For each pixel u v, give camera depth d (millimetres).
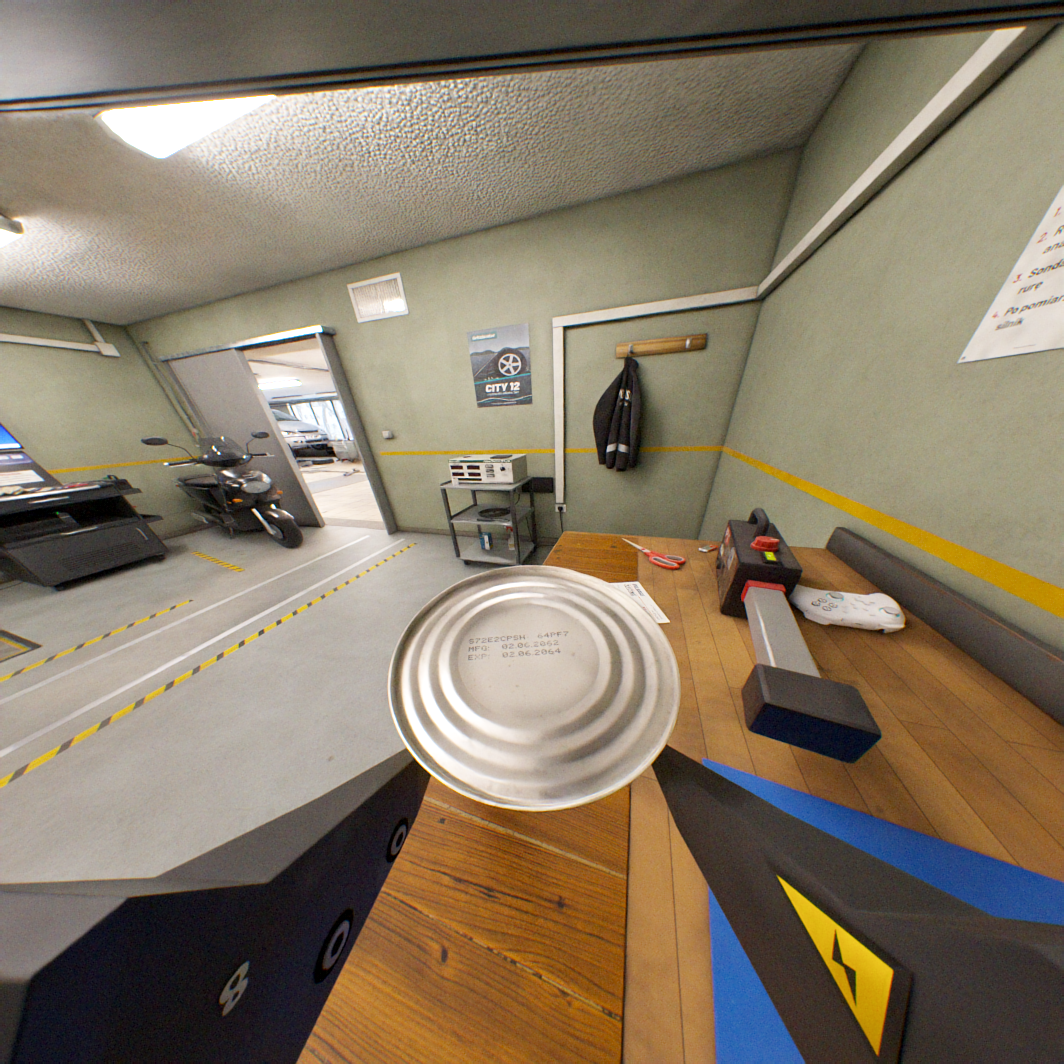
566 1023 190
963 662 434
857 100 941
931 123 604
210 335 2698
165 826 898
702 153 1301
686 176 1421
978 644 433
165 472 3326
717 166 1375
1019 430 437
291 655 1553
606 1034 186
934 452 558
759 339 1533
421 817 292
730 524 662
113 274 2017
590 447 2204
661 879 248
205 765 1058
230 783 1000
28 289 2156
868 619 490
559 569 108
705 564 744
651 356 1817
